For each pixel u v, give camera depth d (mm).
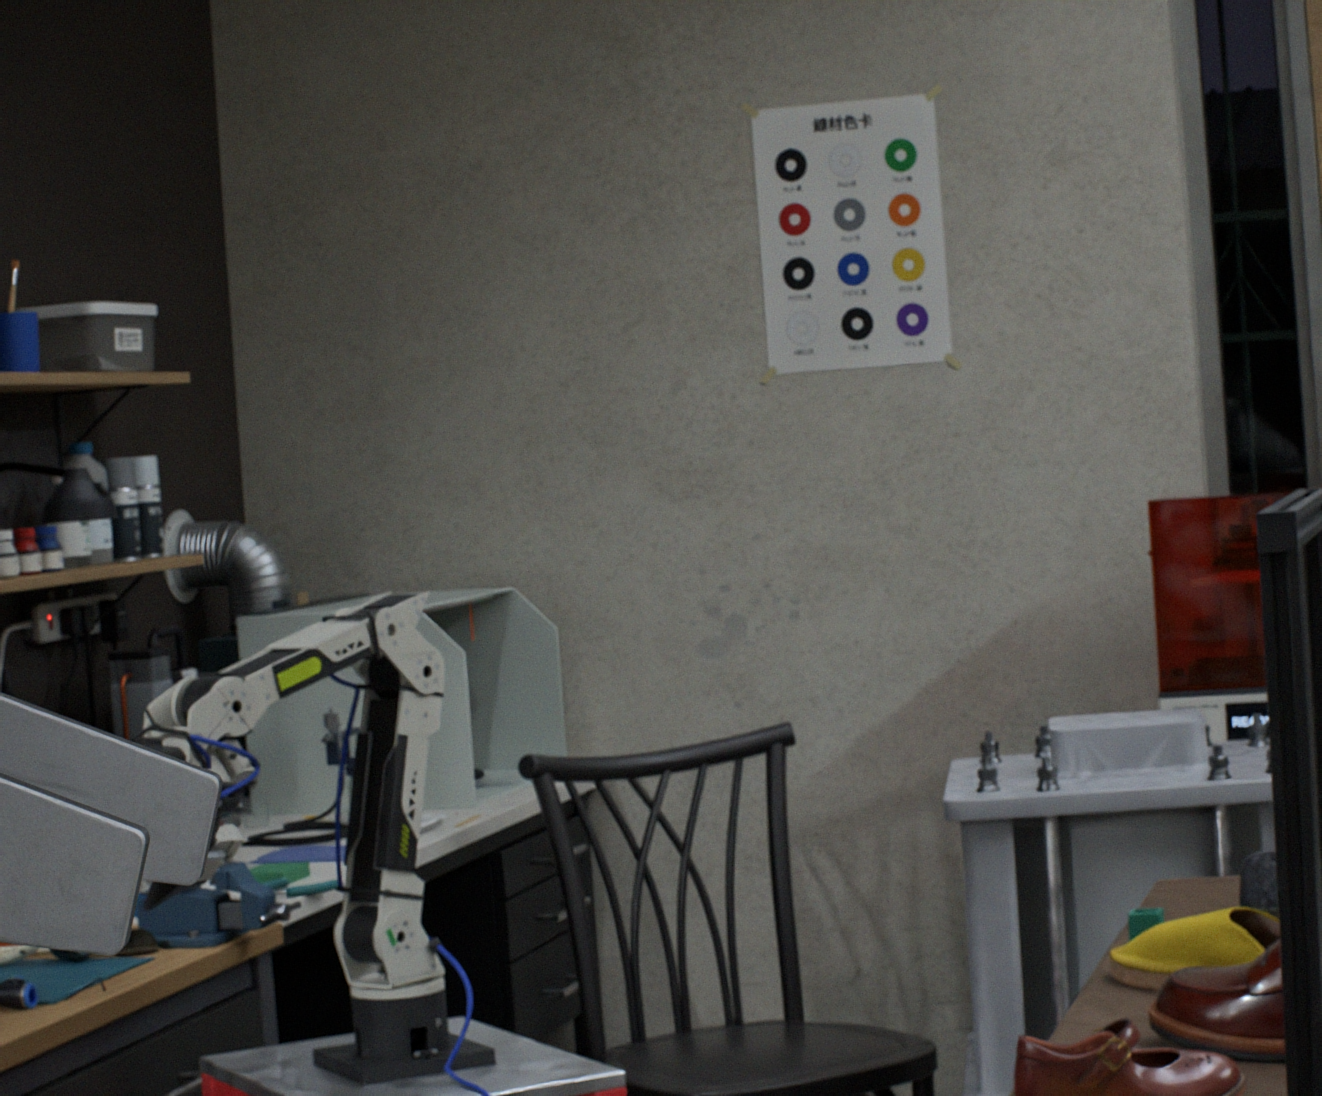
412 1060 2968
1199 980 2342
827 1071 3898
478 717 4972
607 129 4908
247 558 4774
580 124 4919
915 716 4826
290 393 5079
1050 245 4728
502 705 4960
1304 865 1492
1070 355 4729
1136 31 4673
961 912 4823
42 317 4273
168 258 4869
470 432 4998
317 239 5051
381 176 5015
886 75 4782
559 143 4931
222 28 5077
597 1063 2968
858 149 4799
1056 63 4709
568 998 4777
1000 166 4742
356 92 5019
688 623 4917
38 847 480
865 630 4840
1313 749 1521
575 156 4925
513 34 4941
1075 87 4703
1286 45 4671
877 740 4844
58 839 480
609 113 4906
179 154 4930
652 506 4922
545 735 4943
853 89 4797
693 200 4876
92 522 4278
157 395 4801
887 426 4813
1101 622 4739
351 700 4543
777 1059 3998
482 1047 3011
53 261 4471
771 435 4863
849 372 4824
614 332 4923
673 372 4901
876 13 4780
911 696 4826
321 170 5043
